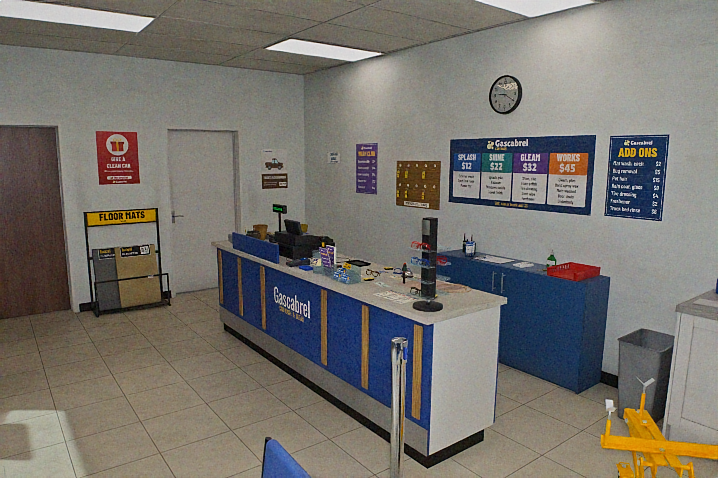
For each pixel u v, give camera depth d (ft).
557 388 12.591
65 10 12.486
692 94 10.572
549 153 13.491
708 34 10.195
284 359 13.321
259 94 21.894
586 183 12.731
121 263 19.031
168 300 19.665
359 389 10.662
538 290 12.823
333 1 12.237
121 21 13.641
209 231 21.914
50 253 18.327
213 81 20.608
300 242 13.528
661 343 11.235
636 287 11.957
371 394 10.331
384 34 15.458
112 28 14.359
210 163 21.534
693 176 10.725
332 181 21.966
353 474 9.126
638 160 11.634
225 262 16.022
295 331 12.699
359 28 14.805
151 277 19.108
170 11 12.960
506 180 14.699
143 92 19.048
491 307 9.570
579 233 13.024
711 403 9.169
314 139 22.810
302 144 23.506
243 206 22.157
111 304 18.752
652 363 10.280
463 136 15.848
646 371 10.407
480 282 14.339
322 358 11.687
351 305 10.604
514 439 10.273
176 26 14.460
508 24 14.108
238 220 22.393
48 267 18.346
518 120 14.176
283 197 23.284
